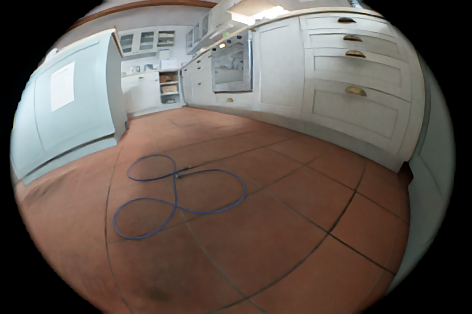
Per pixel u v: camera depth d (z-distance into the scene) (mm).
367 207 221
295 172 393
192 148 567
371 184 297
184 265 150
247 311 68
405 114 194
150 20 995
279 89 707
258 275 135
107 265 98
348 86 378
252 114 1080
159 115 1630
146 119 1438
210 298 94
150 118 1472
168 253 167
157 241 187
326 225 209
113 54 415
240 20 876
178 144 614
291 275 126
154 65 1977
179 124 1003
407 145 223
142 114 2032
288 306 67
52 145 305
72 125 387
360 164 415
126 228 198
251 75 818
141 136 776
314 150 538
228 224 237
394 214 160
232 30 1165
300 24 332
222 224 237
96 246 127
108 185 320
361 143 474
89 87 363
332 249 154
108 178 353
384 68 180
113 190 302
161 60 1693
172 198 299
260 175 386
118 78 685
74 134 417
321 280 100
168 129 883
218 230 224
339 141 580
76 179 319
